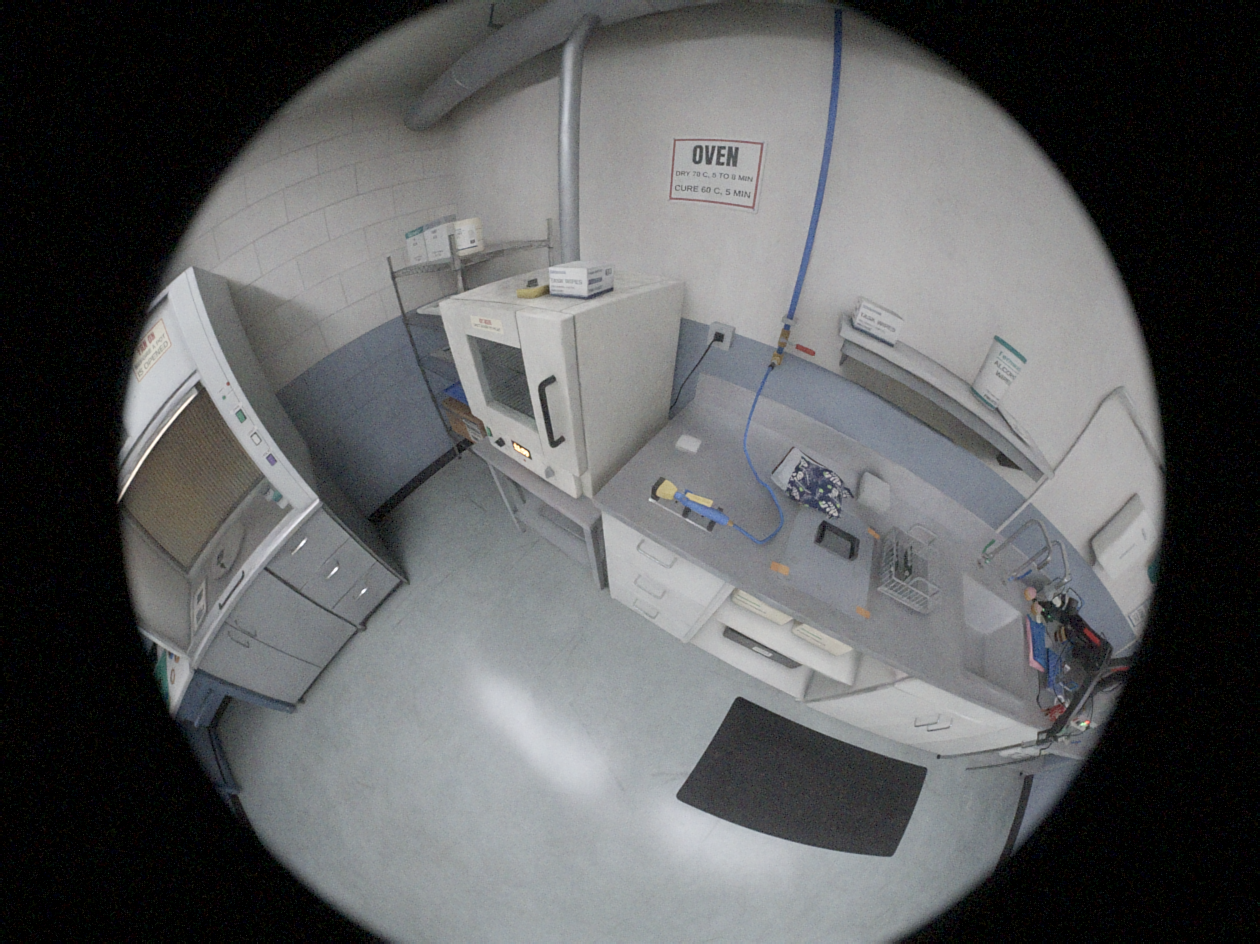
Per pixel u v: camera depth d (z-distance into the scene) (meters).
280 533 0.668
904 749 0.865
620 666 1.314
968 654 0.653
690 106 0.441
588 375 0.709
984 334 0.432
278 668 0.624
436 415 1.867
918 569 0.680
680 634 1.272
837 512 0.835
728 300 0.898
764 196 0.589
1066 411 0.292
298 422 0.965
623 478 0.909
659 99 0.449
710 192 0.652
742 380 1.075
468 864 0.498
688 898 0.486
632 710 1.171
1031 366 0.350
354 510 1.375
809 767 0.921
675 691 1.239
